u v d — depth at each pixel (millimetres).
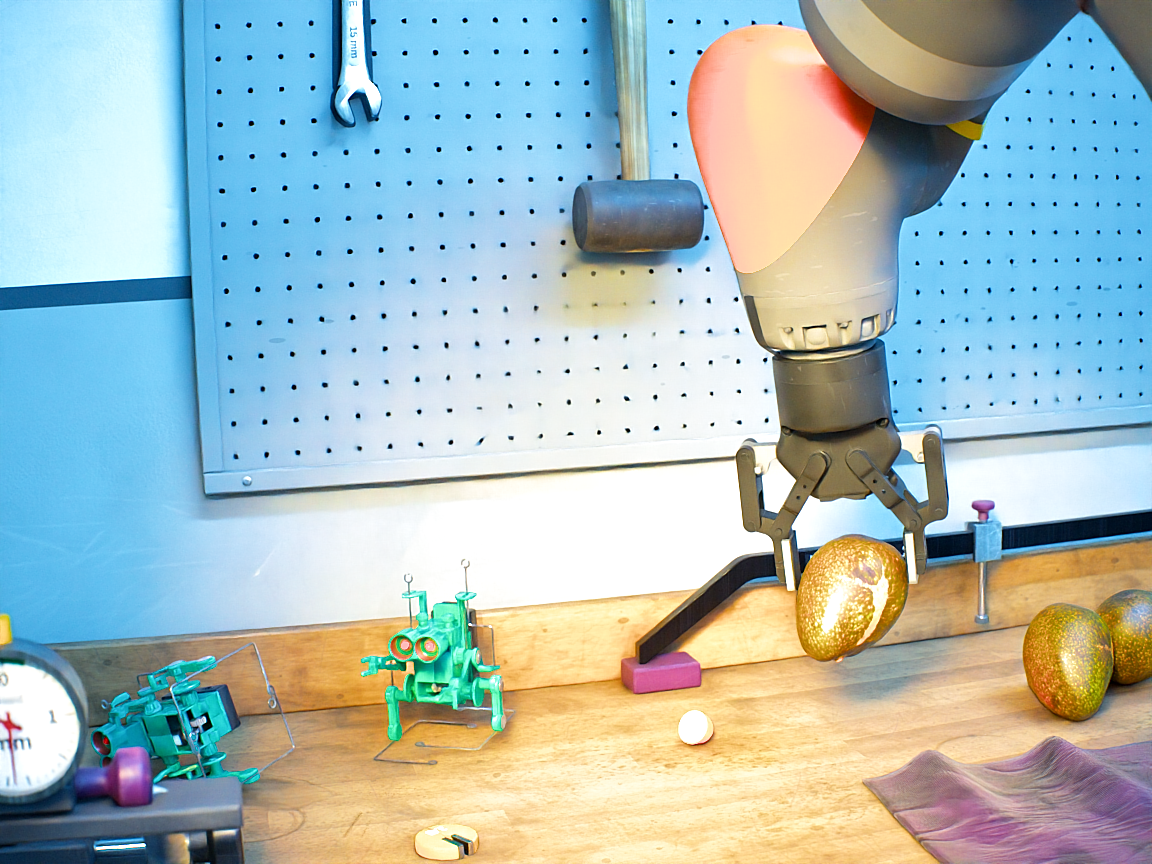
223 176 1094
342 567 1165
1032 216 1280
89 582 1112
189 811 518
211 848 745
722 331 1212
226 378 1110
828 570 941
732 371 1218
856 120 833
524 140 1152
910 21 662
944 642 1279
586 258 1176
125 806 518
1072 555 1321
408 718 1126
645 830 884
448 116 1135
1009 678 1157
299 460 1132
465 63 1134
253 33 1088
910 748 1007
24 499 1092
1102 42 1283
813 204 844
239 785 547
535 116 1153
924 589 1281
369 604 1174
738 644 1239
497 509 1194
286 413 1126
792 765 988
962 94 703
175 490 1124
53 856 715
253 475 1120
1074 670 1023
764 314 891
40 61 1061
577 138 1164
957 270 1265
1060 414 1303
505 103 1145
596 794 950
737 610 1235
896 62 689
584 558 1218
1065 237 1291
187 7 1068
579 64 1158
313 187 1129
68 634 1112
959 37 661
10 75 1056
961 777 898
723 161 860
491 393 1167
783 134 830
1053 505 1334
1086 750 958
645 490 1226
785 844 850
